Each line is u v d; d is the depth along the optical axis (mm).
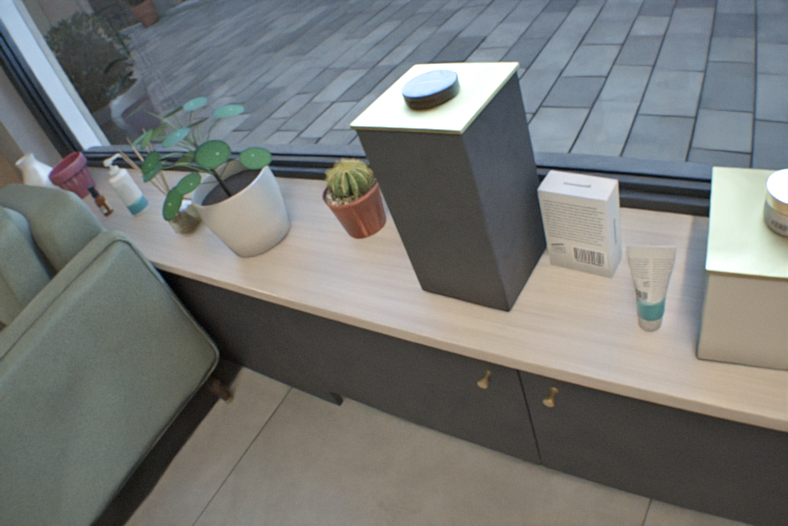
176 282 1253
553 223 716
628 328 657
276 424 1304
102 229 1084
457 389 882
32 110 1783
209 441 1326
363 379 1066
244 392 1417
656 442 697
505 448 968
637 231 772
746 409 525
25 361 879
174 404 1188
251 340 1266
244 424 1334
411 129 579
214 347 1288
